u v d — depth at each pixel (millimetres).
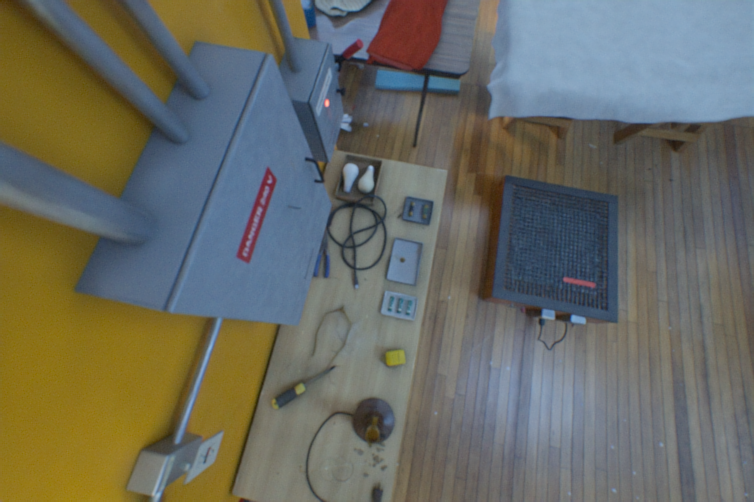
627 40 1672
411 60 1522
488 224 2099
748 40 1602
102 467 450
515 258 1840
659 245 2045
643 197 2143
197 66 446
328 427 968
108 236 335
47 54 293
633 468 1695
